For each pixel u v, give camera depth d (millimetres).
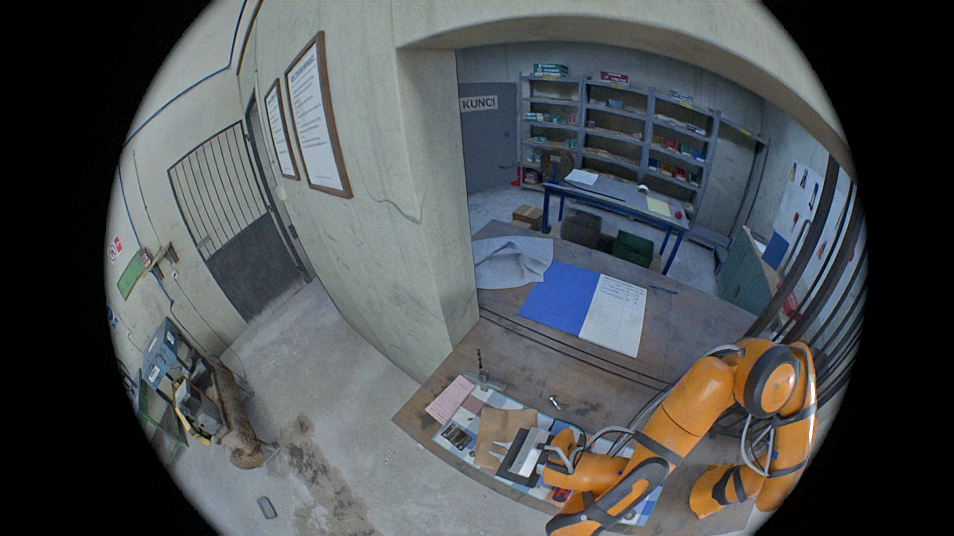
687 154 2154
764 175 1438
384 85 308
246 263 1672
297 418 1250
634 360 655
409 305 741
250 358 1585
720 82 1412
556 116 3130
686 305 788
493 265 1043
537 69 2617
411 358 1191
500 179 737
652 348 675
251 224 1622
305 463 977
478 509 904
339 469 1016
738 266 1576
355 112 381
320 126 464
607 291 876
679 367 597
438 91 368
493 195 3846
